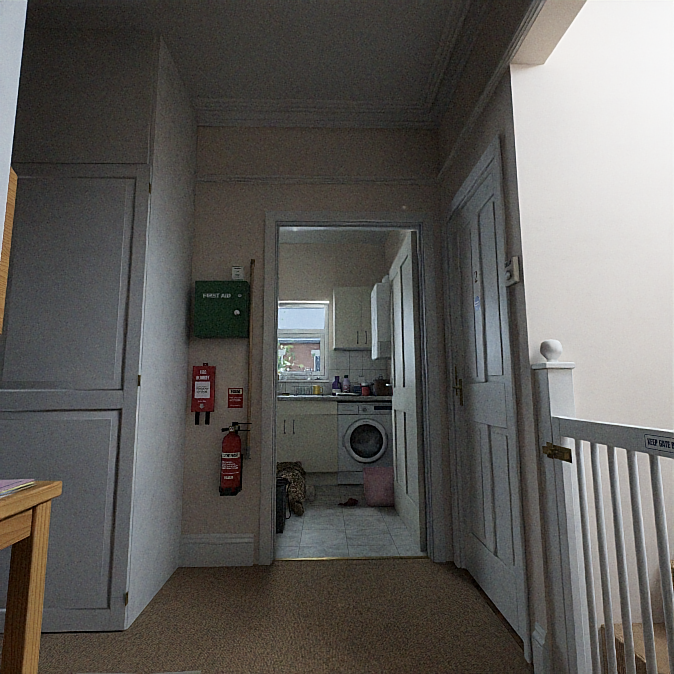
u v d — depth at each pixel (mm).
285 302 5019
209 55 2189
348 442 4161
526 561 1519
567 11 1419
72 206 1901
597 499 1152
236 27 2020
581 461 1233
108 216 1899
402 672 1432
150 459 1922
